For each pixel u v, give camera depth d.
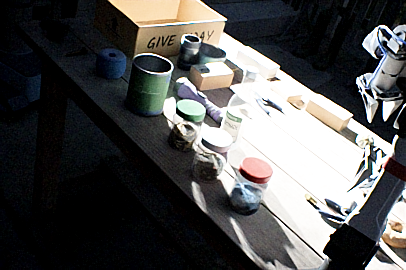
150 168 1.203
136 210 2.170
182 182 1.148
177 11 1.918
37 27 1.605
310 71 3.835
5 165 2.203
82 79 1.411
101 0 1.641
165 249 2.029
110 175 2.046
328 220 1.163
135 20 1.815
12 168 2.198
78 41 1.594
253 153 1.314
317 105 1.541
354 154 1.433
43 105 1.694
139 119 1.316
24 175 2.181
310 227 1.127
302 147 1.396
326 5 4.433
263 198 1.171
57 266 1.837
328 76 3.840
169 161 1.201
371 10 5.535
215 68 1.556
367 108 1.388
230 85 1.597
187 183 1.150
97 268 1.873
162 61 1.347
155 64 1.358
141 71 1.263
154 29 1.549
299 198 1.204
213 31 1.722
